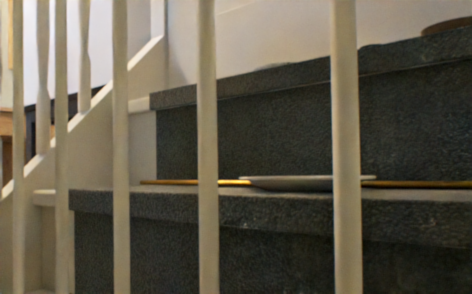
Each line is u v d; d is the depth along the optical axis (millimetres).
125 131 256
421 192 456
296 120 664
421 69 540
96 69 1329
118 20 257
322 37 811
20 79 354
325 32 807
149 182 889
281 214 430
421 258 357
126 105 257
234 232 495
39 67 862
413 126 546
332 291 411
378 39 738
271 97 696
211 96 207
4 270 776
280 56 875
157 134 889
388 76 568
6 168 2615
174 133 853
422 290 356
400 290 368
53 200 760
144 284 606
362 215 373
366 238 371
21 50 356
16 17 355
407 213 347
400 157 556
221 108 770
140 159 936
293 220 421
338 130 159
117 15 257
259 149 711
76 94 1422
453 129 514
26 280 807
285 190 501
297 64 643
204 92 207
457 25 532
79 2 939
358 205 157
